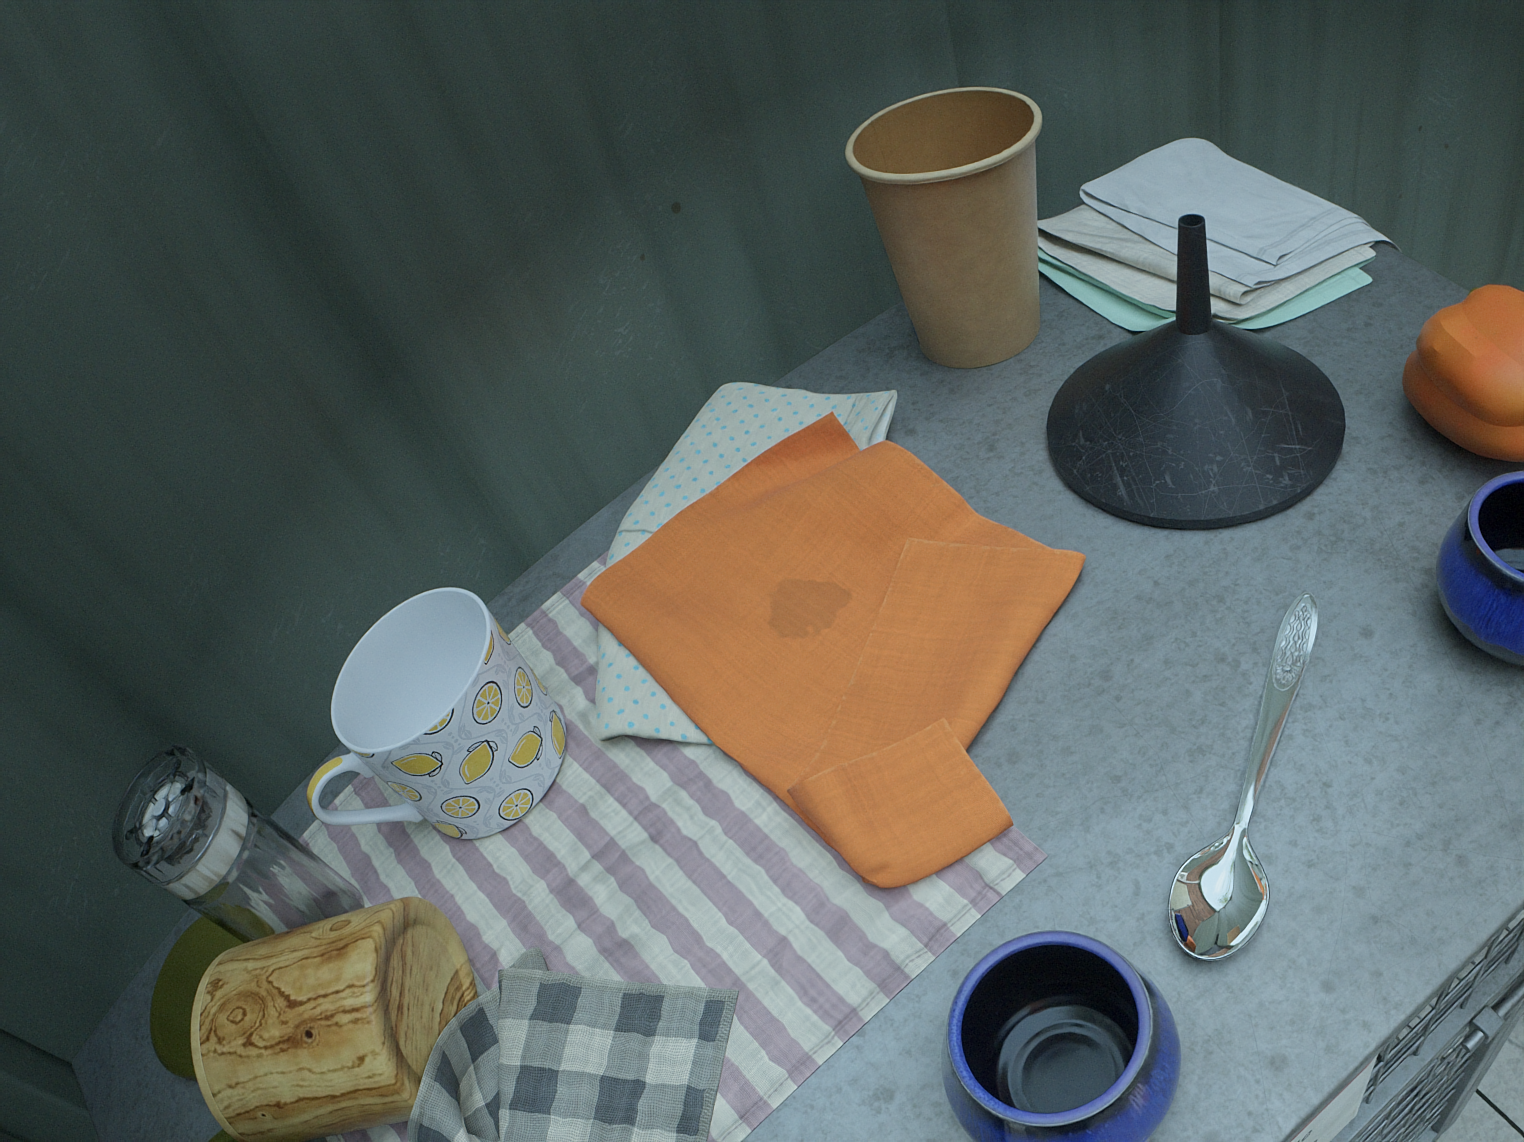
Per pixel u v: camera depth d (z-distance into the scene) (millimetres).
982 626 508
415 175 343
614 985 472
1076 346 566
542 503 549
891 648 511
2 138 166
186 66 221
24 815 392
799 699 502
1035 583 511
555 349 479
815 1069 466
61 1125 493
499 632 434
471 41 306
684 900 484
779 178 490
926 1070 467
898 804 473
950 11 480
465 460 496
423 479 494
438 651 463
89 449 308
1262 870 478
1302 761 501
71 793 421
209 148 262
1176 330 484
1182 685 510
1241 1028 472
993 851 489
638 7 362
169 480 356
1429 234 935
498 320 440
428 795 447
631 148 430
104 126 211
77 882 445
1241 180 592
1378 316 574
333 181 314
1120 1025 463
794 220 521
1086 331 569
